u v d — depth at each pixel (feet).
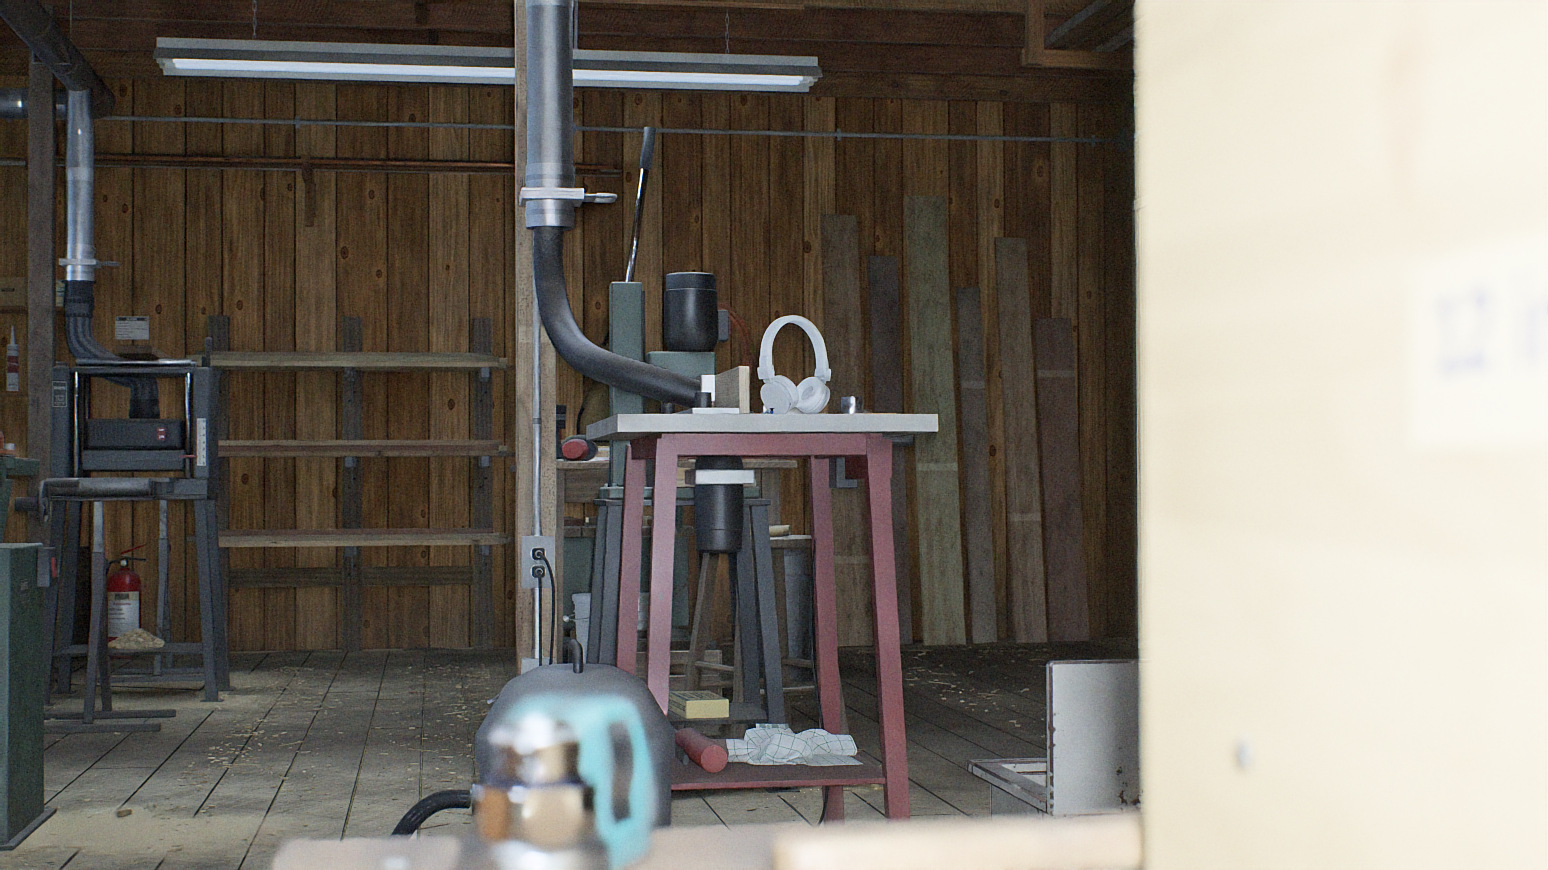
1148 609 2.086
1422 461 1.509
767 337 13.059
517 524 15.405
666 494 12.947
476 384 32.285
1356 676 1.617
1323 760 1.677
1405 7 1.534
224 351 30.957
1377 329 1.580
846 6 26.636
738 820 15.885
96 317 31.860
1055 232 34.354
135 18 27.139
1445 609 1.475
